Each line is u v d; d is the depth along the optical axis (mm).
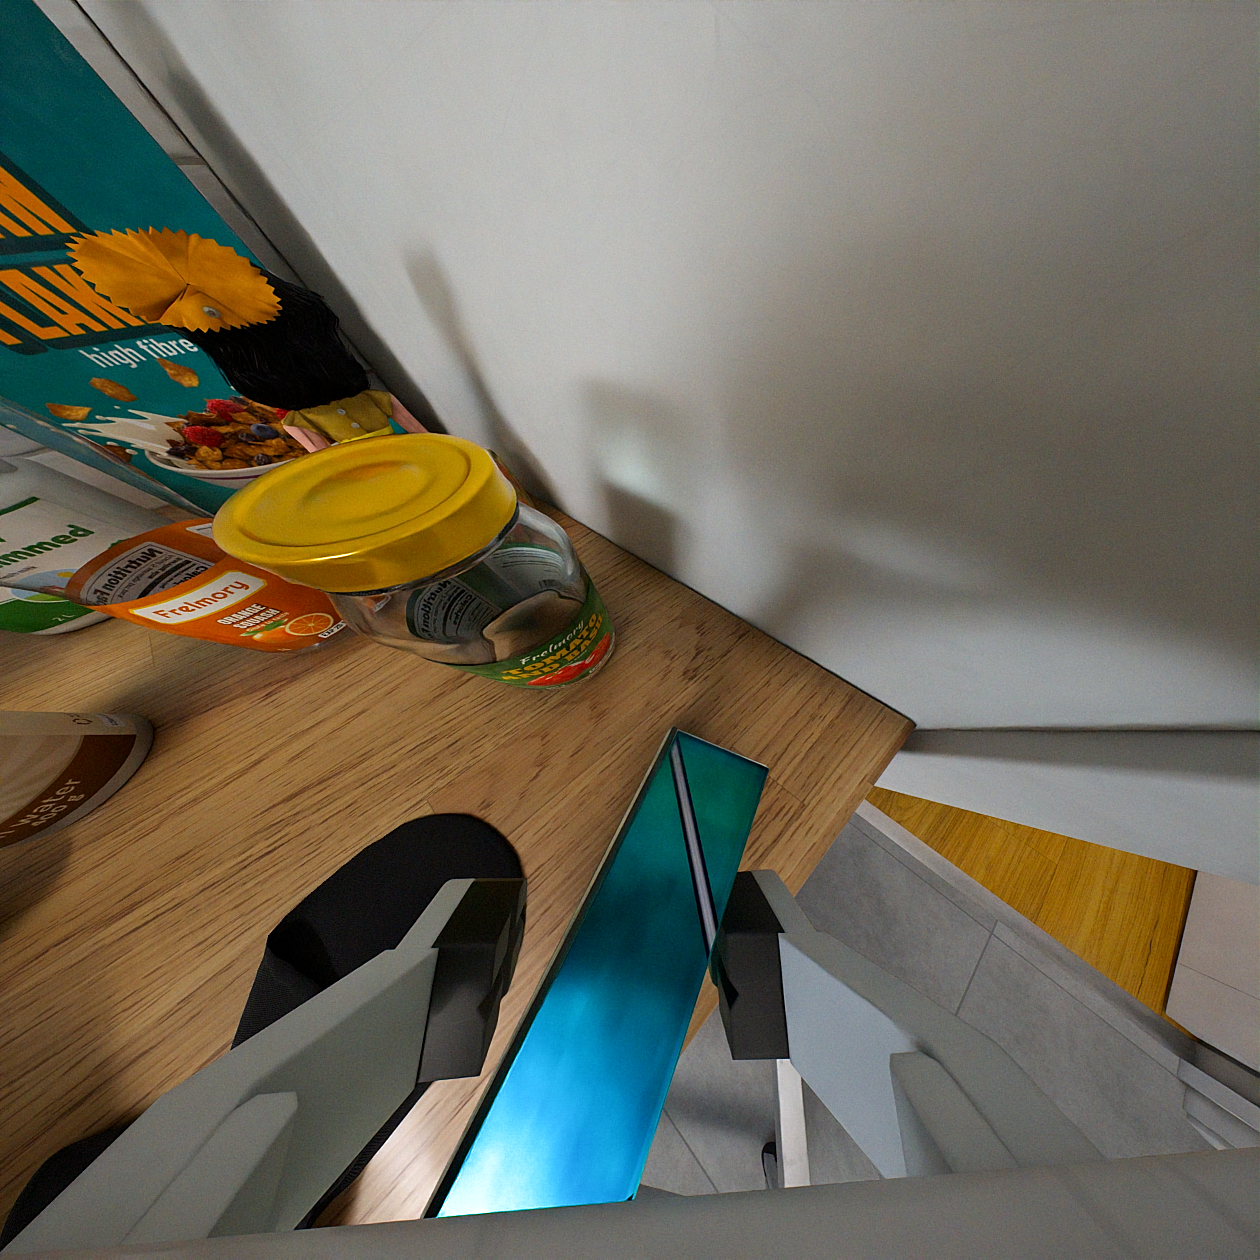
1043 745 113
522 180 91
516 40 69
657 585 236
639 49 59
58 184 152
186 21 132
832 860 749
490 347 167
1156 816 92
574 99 70
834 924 685
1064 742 108
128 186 160
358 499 71
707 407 107
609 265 93
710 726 173
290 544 63
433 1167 98
